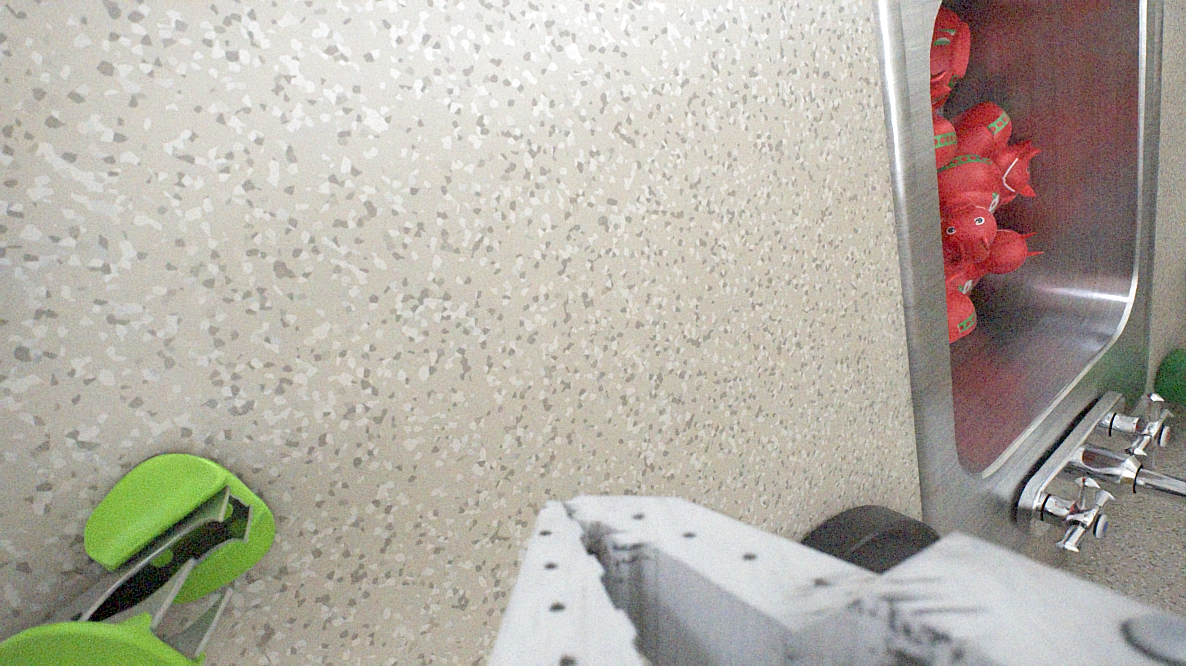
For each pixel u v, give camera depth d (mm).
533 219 193
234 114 145
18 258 127
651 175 216
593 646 66
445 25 169
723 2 222
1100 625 50
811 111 257
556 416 209
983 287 601
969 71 546
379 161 165
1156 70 469
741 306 250
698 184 228
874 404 316
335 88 156
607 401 220
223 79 143
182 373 147
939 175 489
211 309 148
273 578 165
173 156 140
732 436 259
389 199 168
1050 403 451
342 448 171
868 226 291
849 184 278
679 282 230
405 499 183
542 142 191
